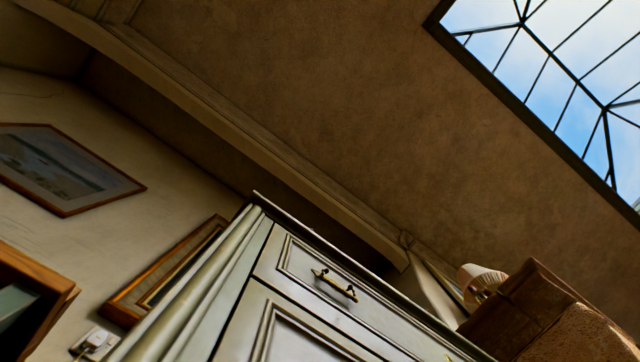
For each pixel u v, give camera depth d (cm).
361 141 229.7
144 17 202.2
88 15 184.6
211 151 225.6
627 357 74.5
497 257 259.6
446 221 249.1
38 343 58.8
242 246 40.5
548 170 243.1
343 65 216.0
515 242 257.0
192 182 194.8
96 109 191.9
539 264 109.0
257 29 207.5
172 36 205.8
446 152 235.1
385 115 225.9
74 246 95.2
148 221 130.6
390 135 229.7
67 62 193.8
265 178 232.7
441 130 230.8
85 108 182.7
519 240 256.8
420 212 246.0
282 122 223.3
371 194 240.2
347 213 210.4
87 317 79.4
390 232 243.3
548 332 92.8
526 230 254.9
